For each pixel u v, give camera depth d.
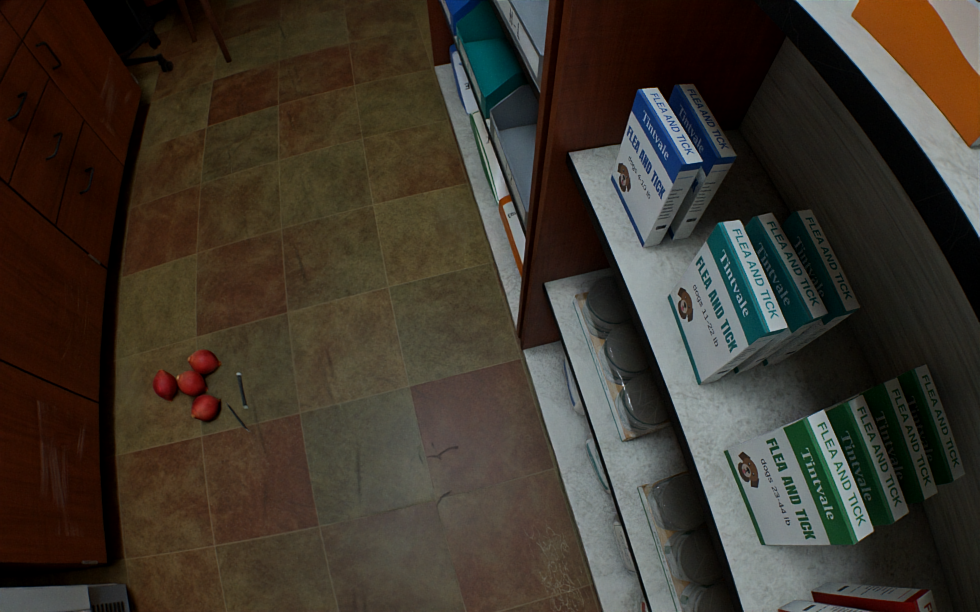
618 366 0.758
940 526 0.398
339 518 1.155
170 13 2.015
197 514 1.134
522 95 0.962
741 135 0.608
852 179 0.446
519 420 1.267
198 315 1.355
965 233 0.141
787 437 0.341
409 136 1.630
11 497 0.731
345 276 1.415
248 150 1.607
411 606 1.080
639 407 0.734
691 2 0.408
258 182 1.549
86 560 0.898
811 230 0.382
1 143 0.844
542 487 1.203
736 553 0.410
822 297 0.374
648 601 0.693
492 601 1.092
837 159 0.459
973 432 0.352
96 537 0.964
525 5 0.704
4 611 0.588
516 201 0.958
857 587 0.345
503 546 1.144
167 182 1.553
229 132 1.644
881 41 0.177
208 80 1.771
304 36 1.872
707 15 0.426
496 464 1.222
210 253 1.438
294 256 1.438
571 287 0.898
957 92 0.151
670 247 0.533
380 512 1.166
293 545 1.122
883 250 0.430
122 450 1.185
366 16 1.924
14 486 0.749
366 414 1.261
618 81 0.491
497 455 1.231
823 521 0.314
